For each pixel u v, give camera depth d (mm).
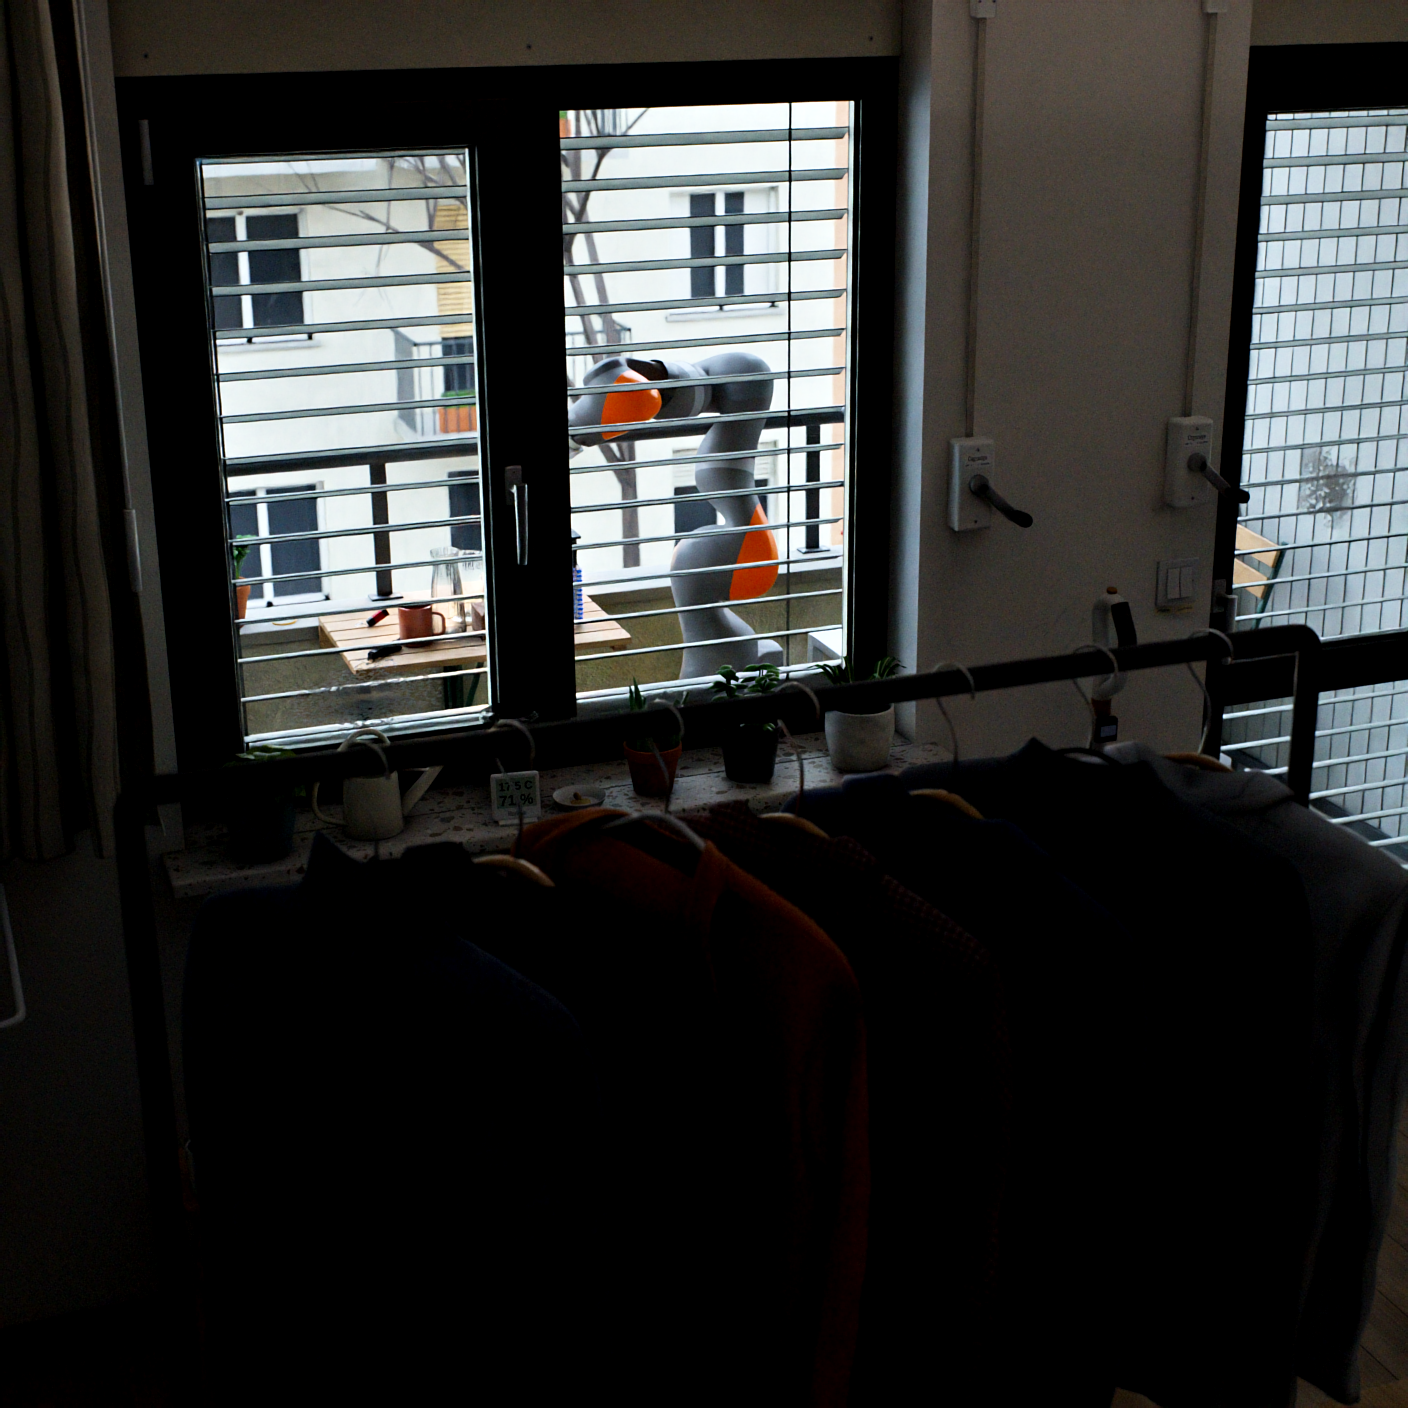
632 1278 1962
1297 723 2217
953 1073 1968
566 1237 1846
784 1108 1920
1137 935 2141
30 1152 3586
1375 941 2124
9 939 3140
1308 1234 2241
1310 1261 2250
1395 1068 2142
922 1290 2058
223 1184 2149
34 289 2964
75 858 3463
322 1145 2045
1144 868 2114
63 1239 3654
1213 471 3943
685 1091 1876
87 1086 3587
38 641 3110
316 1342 2102
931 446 3791
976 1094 1960
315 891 1937
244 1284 2136
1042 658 2086
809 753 3914
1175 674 4125
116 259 3211
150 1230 3707
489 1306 1919
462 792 3746
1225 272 3898
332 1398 2122
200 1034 2055
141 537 3348
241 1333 2165
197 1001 2048
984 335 3763
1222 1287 2188
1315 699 2207
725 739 3765
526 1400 1931
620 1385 1999
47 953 3494
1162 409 3937
